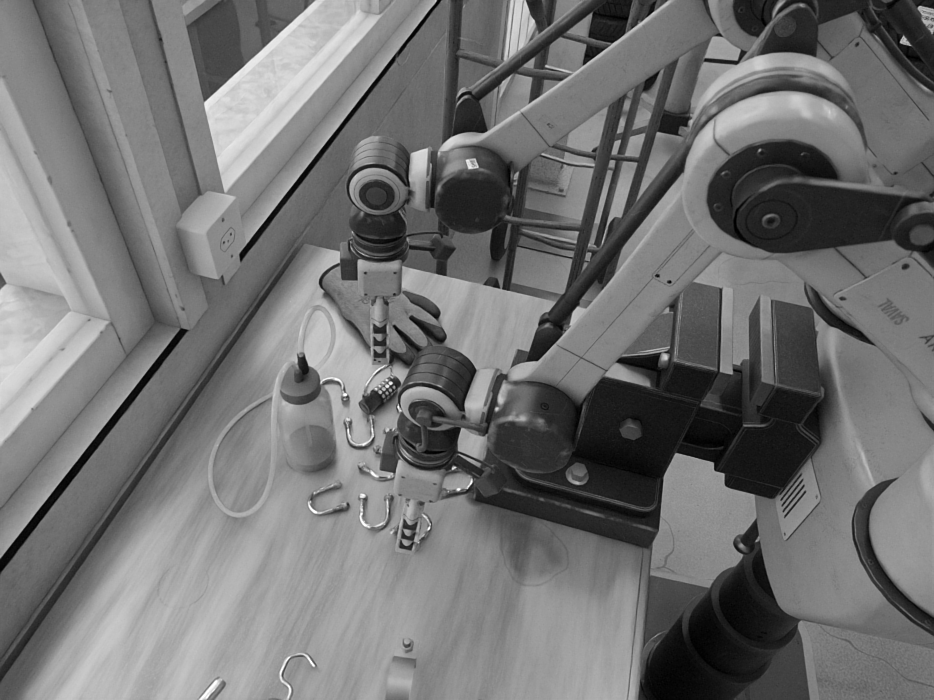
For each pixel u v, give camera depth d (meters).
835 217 0.373
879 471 0.707
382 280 0.809
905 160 0.687
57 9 0.664
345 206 1.479
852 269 0.433
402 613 0.832
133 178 0.797
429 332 1.128
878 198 0.359
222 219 0.910
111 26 0.695
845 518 0.724
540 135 0.726
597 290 2.583
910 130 0.668
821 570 0.767
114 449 0.878
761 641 1.113
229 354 1.087
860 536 0.654
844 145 0.370
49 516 0.788
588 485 0.883
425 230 2.254
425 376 0.653
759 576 1.045
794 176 0.369
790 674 1.455
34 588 0.793
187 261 0.927
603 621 0.840
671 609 1.533
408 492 0.748
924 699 1.672
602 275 2.480
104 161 0.791
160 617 0.811
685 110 3.114
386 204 0.736
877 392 0.779
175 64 0.806
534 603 0.850
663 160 3.212
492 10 2.444
